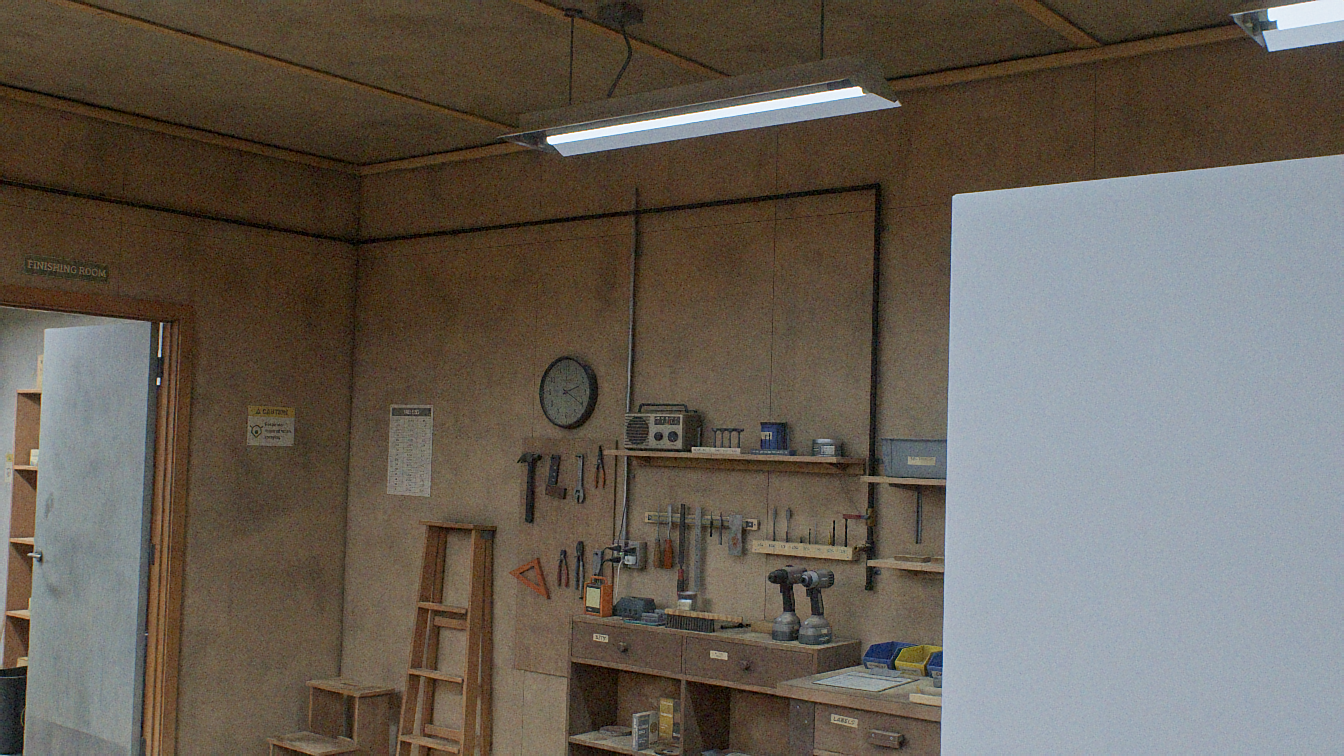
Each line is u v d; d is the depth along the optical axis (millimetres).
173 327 5847
